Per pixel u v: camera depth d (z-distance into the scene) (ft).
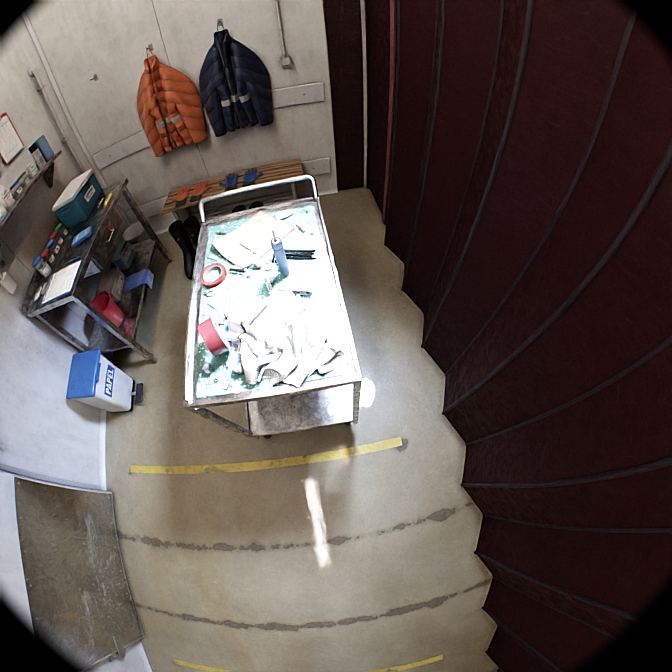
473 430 4.271
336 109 6.276
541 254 2.282
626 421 1.263
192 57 4.225
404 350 5.862
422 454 4.804
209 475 4.785
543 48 1.047
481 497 3.789
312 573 3.798
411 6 2.311
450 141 3.136
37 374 3.561
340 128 6.787
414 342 5.934
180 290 7.066
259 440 5.124
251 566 3.865
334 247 7.386
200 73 4.569
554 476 1.995
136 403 5.555
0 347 2.645
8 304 2.952
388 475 4.669
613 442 1.343
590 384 1.811
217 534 4.183
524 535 2.580
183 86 4.636
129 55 3.492
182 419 5.366
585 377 1.850
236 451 5.025
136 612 2.873
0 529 1.230
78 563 2.384
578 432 1.857
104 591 2.501
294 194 7.220
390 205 6.102
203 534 4.167
